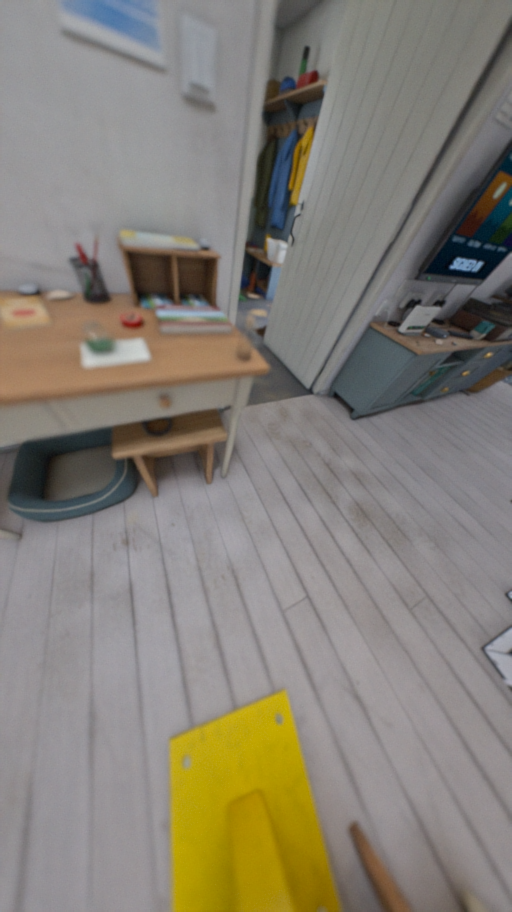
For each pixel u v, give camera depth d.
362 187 1.067
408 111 0.853
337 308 1.356
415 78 0.815
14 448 1.054
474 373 1.802
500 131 0.774
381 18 0.862
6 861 0.454
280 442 1.365
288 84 2.252
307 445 1.381
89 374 0.418
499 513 1.241
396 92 0.872
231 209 0.667
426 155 0.836
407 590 0.906
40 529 0.863
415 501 1.212
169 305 0.650
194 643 0.710
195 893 0.454
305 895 0.468
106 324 0.561
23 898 0.434
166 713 0.609
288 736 0.605
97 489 0.936
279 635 0.754
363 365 1.419
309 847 0.504
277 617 0.786
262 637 0.744
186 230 0.666
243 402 0.656
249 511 1.036
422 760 0.619
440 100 0.771
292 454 1.313
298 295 1.641
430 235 1.002
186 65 0.453
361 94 0.982
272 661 0.708
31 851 0.464
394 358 1.233
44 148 0.471
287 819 0.523
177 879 0.461
